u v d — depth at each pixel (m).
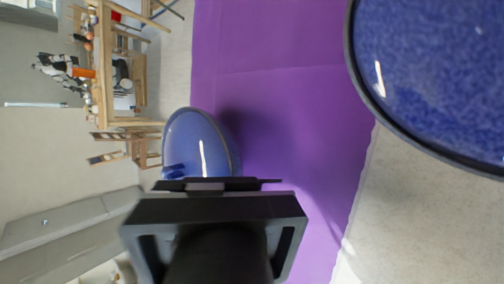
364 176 0.147
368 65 0.087
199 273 0.057
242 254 0.066
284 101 0.189
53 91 3.925
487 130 0.061
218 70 0.250
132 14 1.558
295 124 0.183
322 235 0.177
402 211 0.133
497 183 0.098
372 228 0.148
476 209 0.105
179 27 1.799
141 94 2.656
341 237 0.165
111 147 2.848
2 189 1.821
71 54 4.057
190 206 0.081
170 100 2.097
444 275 0.119
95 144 2.639
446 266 0.118
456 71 0.062
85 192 2.636
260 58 0.202
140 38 2.182
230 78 0.237
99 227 2.161
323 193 0.173
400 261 0.137
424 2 0.065
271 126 0.203
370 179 0.145
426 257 0.125
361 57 0.090
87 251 1.779
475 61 0.058
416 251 0.129
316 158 0.173
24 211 2.034
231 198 0.090
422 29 0.067
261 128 0.213
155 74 2.302
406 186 0.130
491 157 0.063
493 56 0.054
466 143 0.067
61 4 3.634
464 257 0.111
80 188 2.567
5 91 3.207
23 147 1.941
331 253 0.174
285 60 0.180
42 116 2.047
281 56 0.184
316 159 0.173
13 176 1.898
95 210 2.362
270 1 0.184
